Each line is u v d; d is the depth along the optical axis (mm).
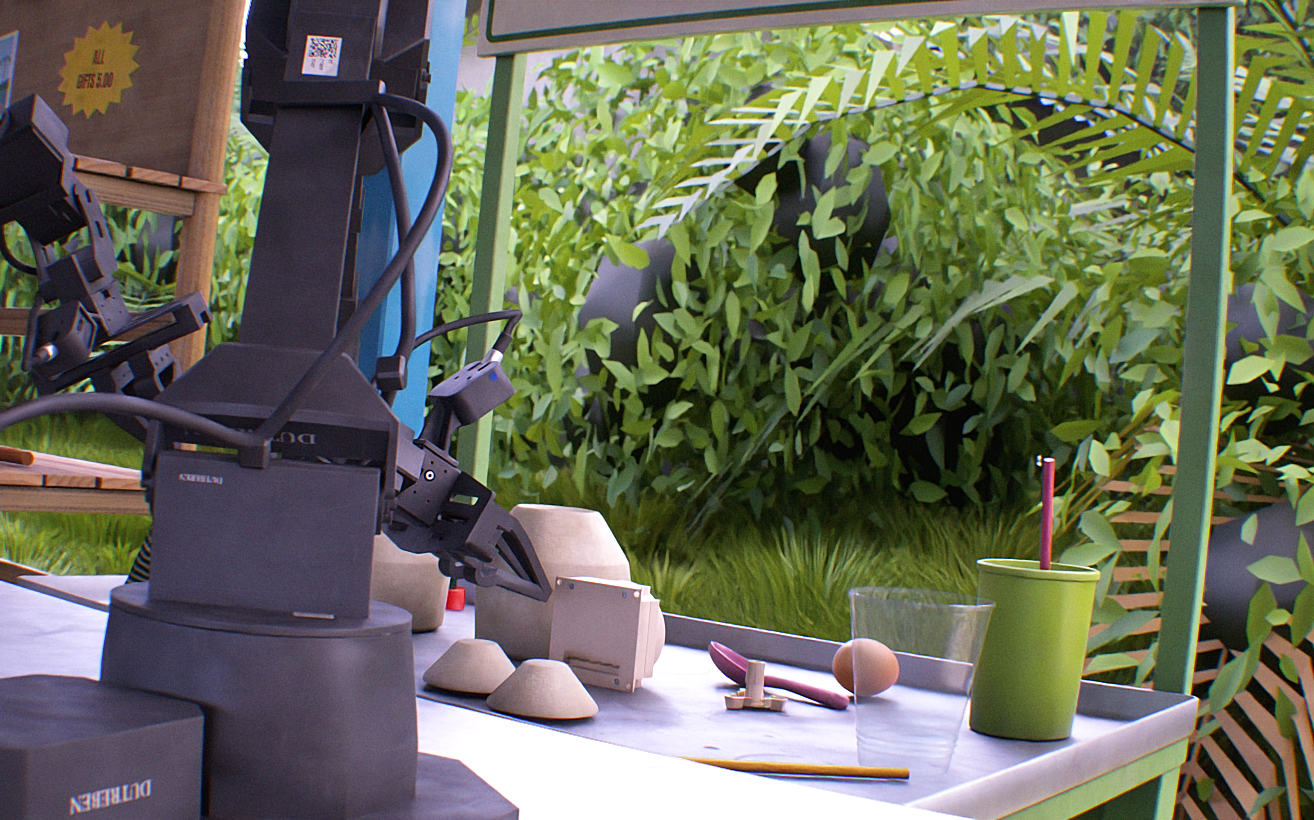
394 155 697
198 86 1848
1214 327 1131
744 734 1008
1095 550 4313
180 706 527
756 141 4780
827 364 6948
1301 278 6626
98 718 489
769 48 6975
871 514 7091
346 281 930
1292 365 4828
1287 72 7345
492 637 1239
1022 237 6868
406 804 601
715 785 725
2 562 2073
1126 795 1094
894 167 8751
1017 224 6888
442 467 1079
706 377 6859
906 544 6811
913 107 7151
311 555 602
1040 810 878
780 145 5151
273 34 768
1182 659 1129
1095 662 4155
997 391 6746
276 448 637
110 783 470
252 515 598
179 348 1816
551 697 991
